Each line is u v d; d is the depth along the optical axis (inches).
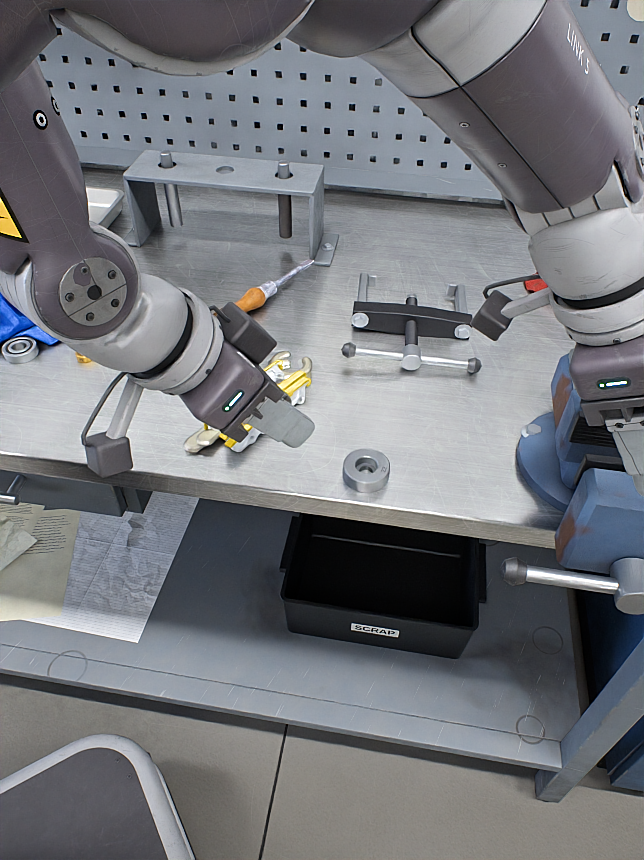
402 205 42.48
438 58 8.56
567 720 46.52
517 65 9.14
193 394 16.67
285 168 34.89
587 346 15.59
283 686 47.92
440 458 26.82
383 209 42.05
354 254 38.06
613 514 19.29
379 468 25.53
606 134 11.60
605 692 38.35
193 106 40.50
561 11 9.30
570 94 10.26
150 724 53.48
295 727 53.50
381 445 27.28
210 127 41.26
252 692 47.58
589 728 40.19
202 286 35.45
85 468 26.41
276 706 46.90
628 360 14.60
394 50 8.39
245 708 46.76
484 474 26.24
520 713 46.82
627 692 35.28
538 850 47.65
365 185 42.29
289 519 58.62
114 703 54.63
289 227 37.38
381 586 53.72
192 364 15.95
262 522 58.34
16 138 11.30
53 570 54.47
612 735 39.30
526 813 49.34
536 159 11.21
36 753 51.77
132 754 42.63
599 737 39.81
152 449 26.91
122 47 5.70
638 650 34.49
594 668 53.98
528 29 8.79
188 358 15.77
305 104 41.61
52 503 31.21
